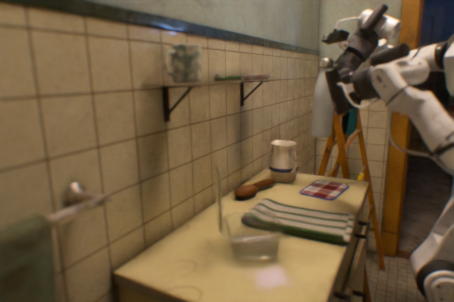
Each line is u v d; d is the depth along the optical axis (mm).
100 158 658
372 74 794
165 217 860
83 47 602
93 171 646
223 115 1088
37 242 462
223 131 1098
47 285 483
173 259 749
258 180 1293
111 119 674
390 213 2108
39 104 539
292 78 1701
